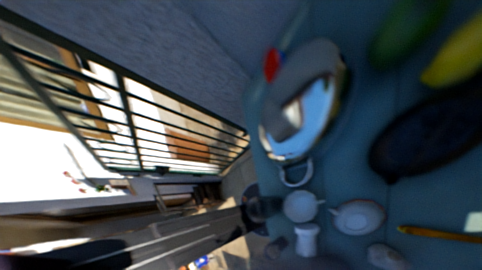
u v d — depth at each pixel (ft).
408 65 0.559
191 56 0.974
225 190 5.045
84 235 8.628
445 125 0.370
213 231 2.128
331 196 0.973
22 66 0.896
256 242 4.736
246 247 5.469
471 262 0.621
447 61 0.435
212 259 10.078
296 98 0.765
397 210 0.742
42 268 0.807
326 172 0.940
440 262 0.693
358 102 0.704
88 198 3.610
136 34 0.801
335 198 0.958
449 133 0.454
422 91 0.557
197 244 1.863
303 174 1.070
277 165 1.152
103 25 0.738
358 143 0.762
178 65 1.010
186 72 1.071
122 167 2.628
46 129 3.032
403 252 0.788
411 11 0.408
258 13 0.859
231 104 1.507
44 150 2.998
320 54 0.629
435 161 0.514
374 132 0.700
